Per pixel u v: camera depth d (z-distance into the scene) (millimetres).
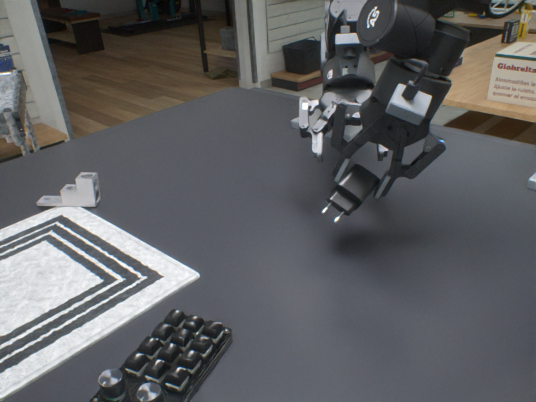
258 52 4107
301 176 856
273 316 553
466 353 493
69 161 961
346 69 685
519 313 539
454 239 668
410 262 628
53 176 905
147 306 572
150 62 5340
